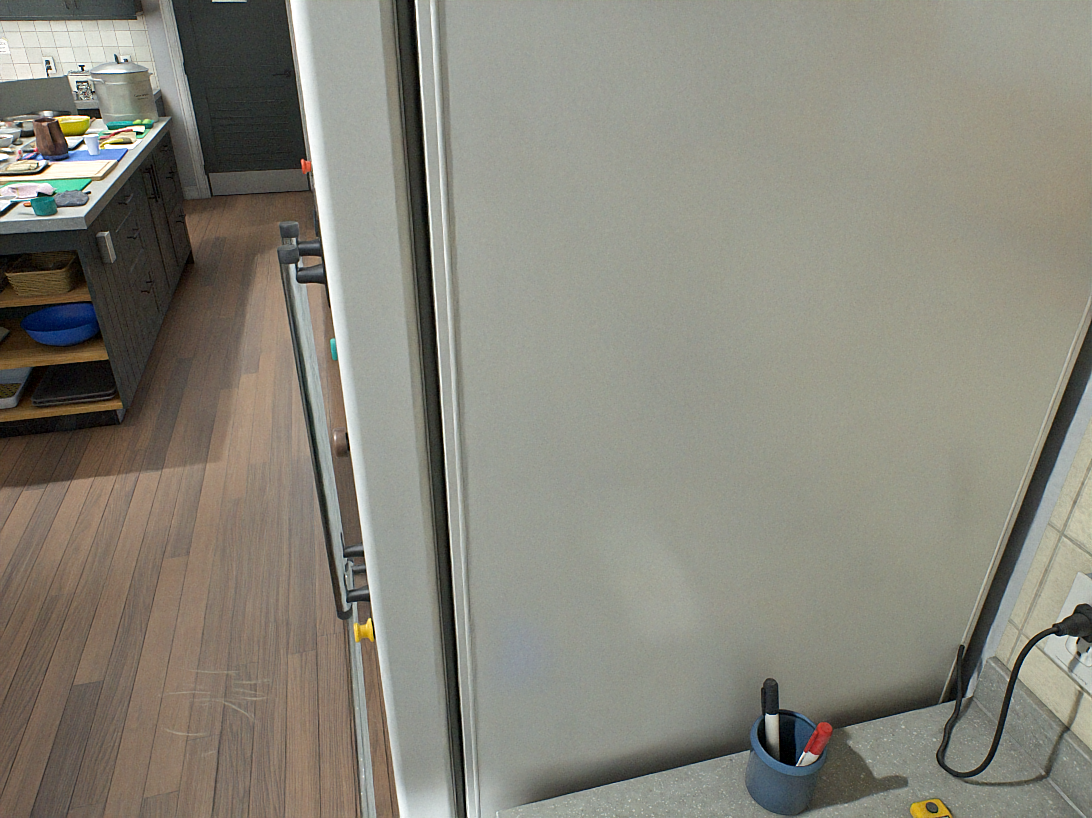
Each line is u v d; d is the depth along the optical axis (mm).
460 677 797
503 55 525
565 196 583
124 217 3695
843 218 654
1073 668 846
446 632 781
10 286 3192
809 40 574
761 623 879
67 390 3403
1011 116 649
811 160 621
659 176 595
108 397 3359
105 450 3265
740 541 808
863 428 776
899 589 915
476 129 544
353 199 545
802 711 983
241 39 6406
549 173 572
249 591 2527
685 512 768
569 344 645
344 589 1195
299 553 2694
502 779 893
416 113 543
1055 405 832
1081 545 855
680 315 659
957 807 890
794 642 911
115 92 4541
